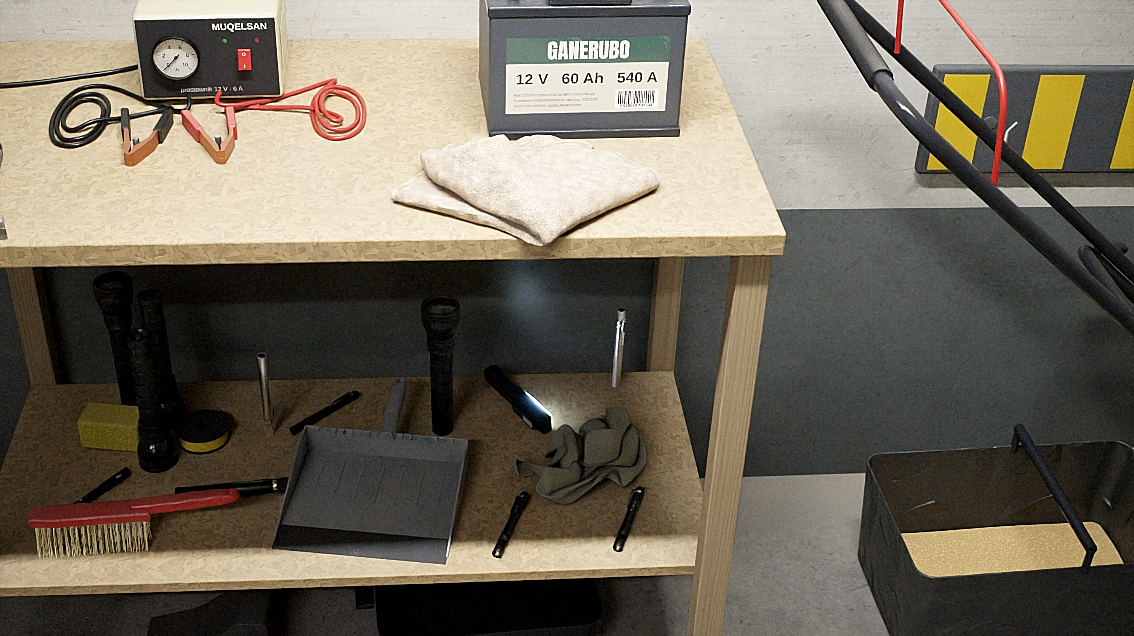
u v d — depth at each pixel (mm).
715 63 2117
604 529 2034
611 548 2002
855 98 2169
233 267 2237
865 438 2548
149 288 2245
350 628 2235
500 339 2359
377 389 2285
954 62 2150
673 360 2349
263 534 1999
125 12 1992
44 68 1924
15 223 1587
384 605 2270
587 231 1618
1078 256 2368
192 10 1787
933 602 2123
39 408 2212
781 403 2486
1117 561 2373
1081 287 1693
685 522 2052
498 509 2061
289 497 2052
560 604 2290
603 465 2133
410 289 2289
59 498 2043
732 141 1816
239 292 2264
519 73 1751
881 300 2383
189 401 2241
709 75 1980
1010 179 2274
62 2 1976
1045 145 2220
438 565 1962
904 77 2157
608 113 1796
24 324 2200
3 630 2200
